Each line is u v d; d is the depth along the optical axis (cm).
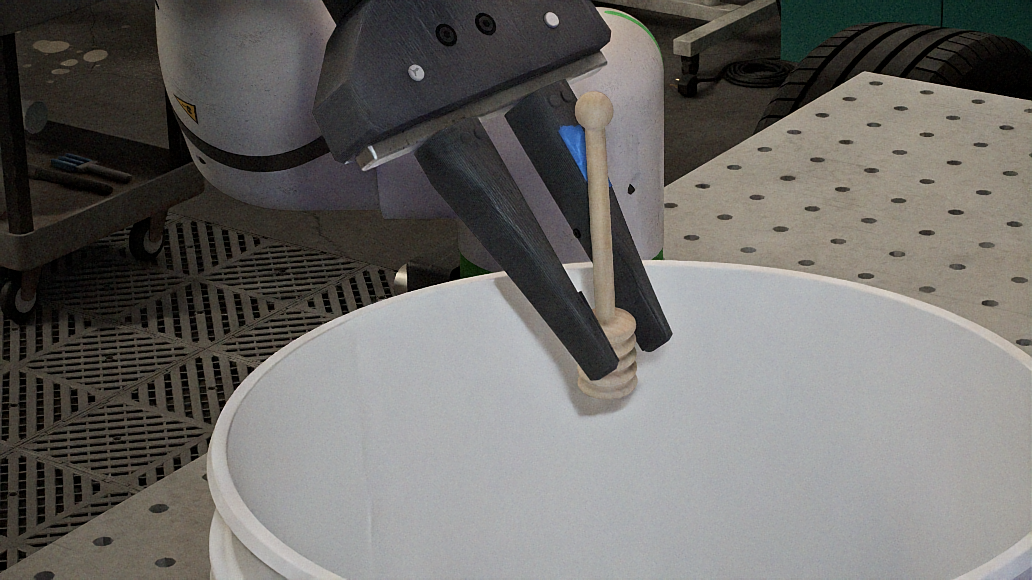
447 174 86.5
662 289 105.8
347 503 103.1
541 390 106.9
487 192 86.2
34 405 380.0
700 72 514.1
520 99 89.3
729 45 529.6
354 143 84.9
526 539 109.0
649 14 550.5
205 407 385.2
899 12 475.5
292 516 99.9
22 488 362.4
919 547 104.0
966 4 467.1
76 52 535.6
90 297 418.0
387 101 84.7
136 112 499.8
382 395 103.2
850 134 225.3
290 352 98.4
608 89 165.7
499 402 106.4
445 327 104.3
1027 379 95.8
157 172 434.2
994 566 82.1
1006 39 315.9
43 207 421.1
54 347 399.0
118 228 413.2
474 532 107.9
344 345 101.1
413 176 167.1
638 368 107.0
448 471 106.4
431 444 105.5
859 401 104.2
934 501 102.7
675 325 106.2
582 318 86.5
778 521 108.0
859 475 105.3
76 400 386.1
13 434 371.3
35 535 343.5
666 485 108.8
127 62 528.6
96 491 354.7
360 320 101.5
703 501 108.8
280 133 161.3
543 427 107.5
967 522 101.2
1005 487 98.3
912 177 215.3
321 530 102.0
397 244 434.4
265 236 439.1
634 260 88.7
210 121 160.7
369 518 104.3
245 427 94.9
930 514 103.0
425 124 86.4
